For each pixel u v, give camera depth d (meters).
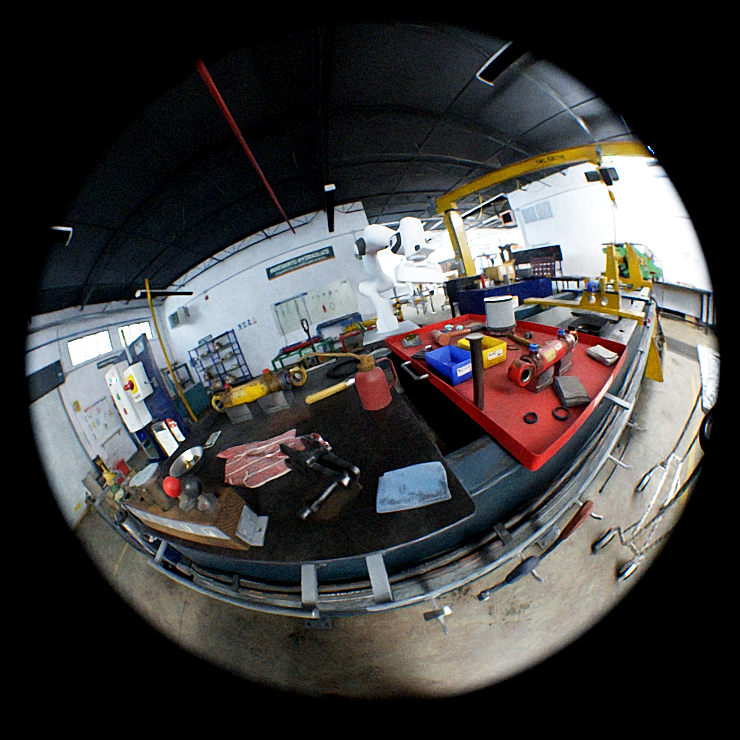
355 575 0.253
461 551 0.244
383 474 0.291
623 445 0.509
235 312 5.248
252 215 3.604
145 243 1.782
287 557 0.162
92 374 1.329
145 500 0.144
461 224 3.437
